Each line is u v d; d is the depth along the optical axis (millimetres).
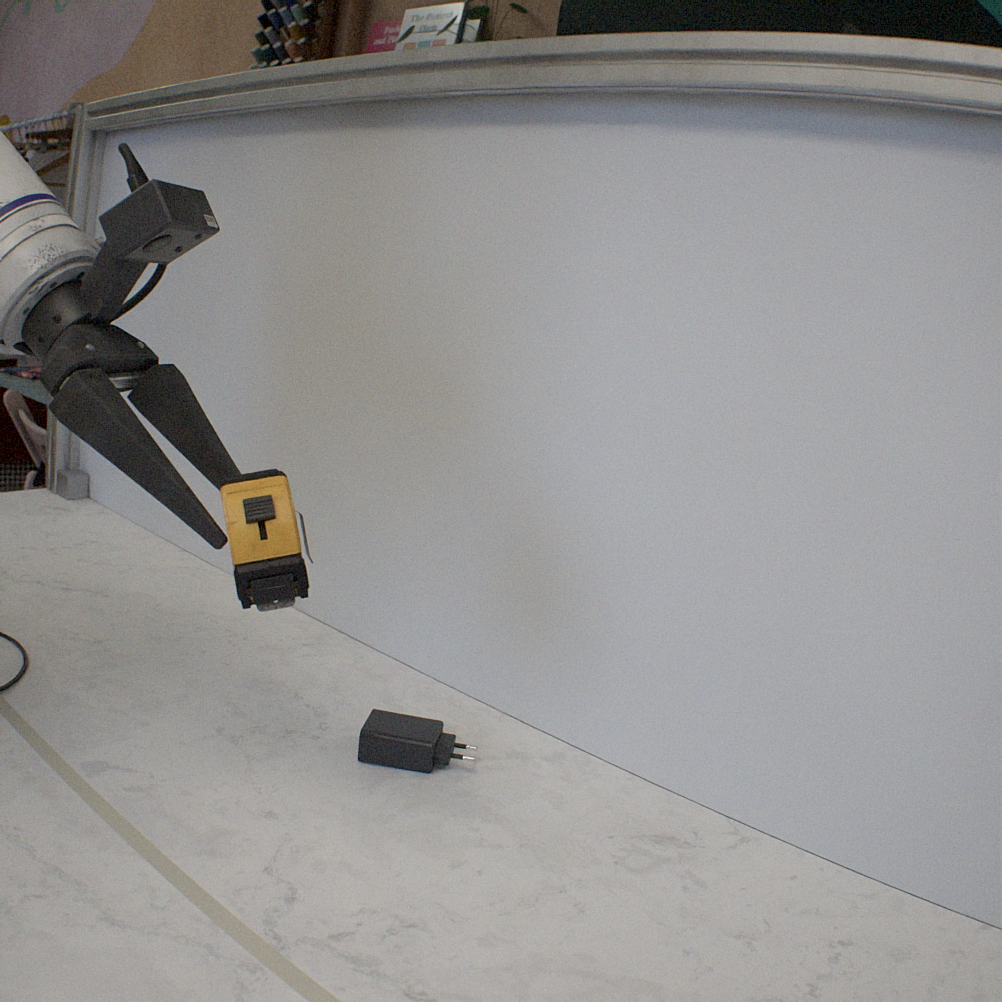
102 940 517
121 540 1252
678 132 732
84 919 532
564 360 827
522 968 557
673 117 734
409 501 963
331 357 1021
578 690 848
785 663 717
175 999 482
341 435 1021
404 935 576
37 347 611
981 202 585
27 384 2297
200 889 588
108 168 1329
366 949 557
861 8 1538
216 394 1169
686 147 729
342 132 984
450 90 844
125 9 3029
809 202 669
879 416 653
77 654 898
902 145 617
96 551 1196
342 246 997
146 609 1036
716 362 734
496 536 894
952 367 615
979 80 543
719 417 737
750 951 588
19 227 591
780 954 585
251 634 1012
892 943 597
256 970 521
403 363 952
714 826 744
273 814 690
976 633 618
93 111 1280
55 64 3409
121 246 579
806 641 705
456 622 936
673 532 773
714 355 734
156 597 1074
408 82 860
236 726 813
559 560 849
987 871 616
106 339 621
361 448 1002
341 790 738
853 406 665
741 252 710
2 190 595
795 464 699
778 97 673
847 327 662
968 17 1411
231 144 1116
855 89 595
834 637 690
